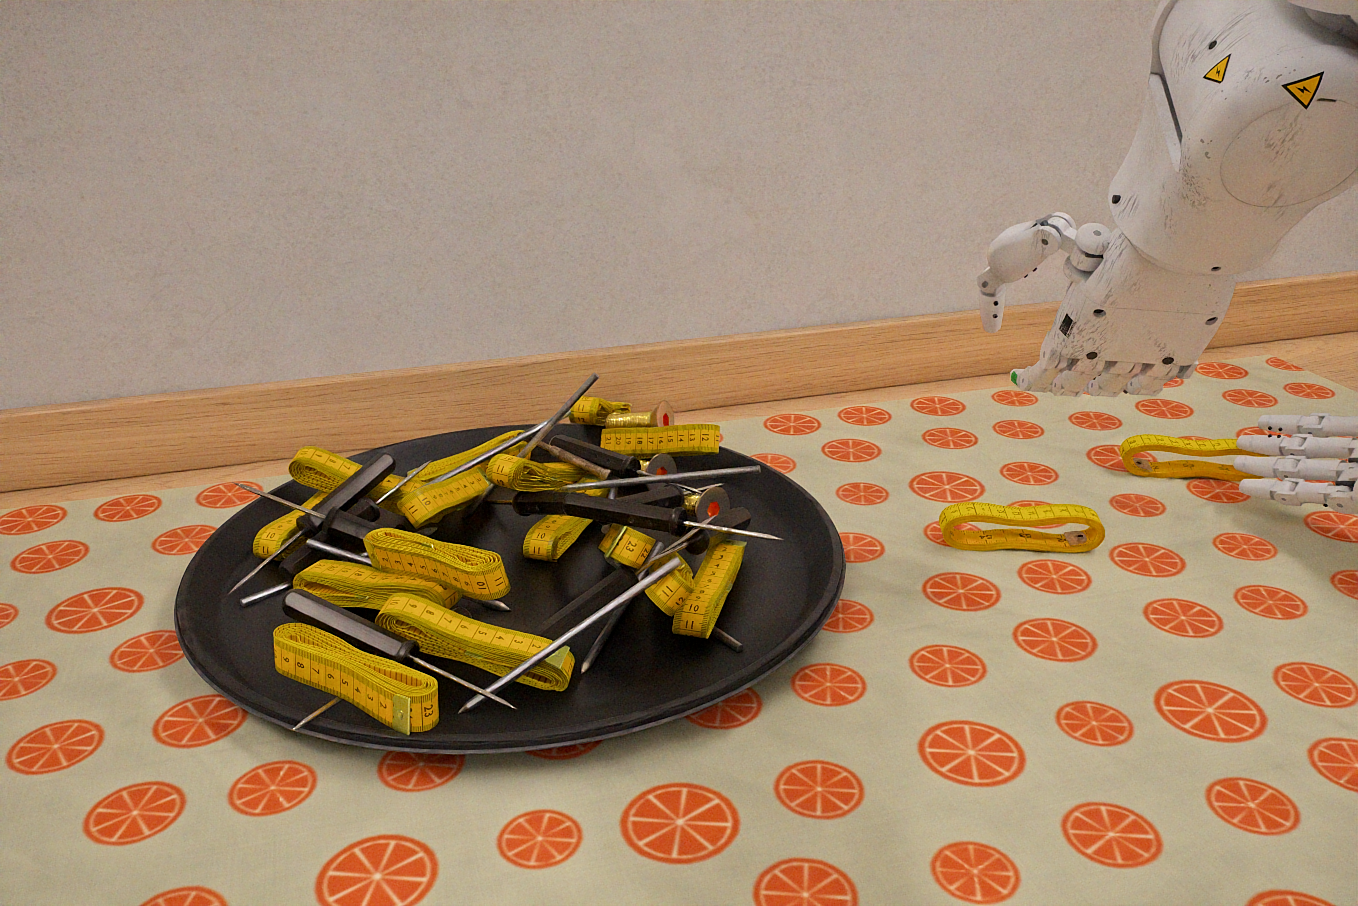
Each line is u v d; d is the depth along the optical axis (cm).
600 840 53.5
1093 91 103.1
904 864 51.9
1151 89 52.8
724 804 55.6
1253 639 68.0
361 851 53.0
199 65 82.7
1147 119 53.3
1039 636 68.5
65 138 82.1
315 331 92.0
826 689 63.9
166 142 84.0
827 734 60.3
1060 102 102.6
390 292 92.5
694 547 70.7
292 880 51.4
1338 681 64.1
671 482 79.9
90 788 57.1
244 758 59.1
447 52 87.0
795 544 78.2
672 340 100.8
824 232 100.9
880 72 96.9
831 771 57.7
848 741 59.8
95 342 87.7
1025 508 78.3
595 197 94.2
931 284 105.8
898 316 106.1
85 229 84.6
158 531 81.9
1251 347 115.4
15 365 86.7
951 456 92.1
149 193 84.9
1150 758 58.3
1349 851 52.3
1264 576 74.5
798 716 61.8
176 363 89.9
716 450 83.5
